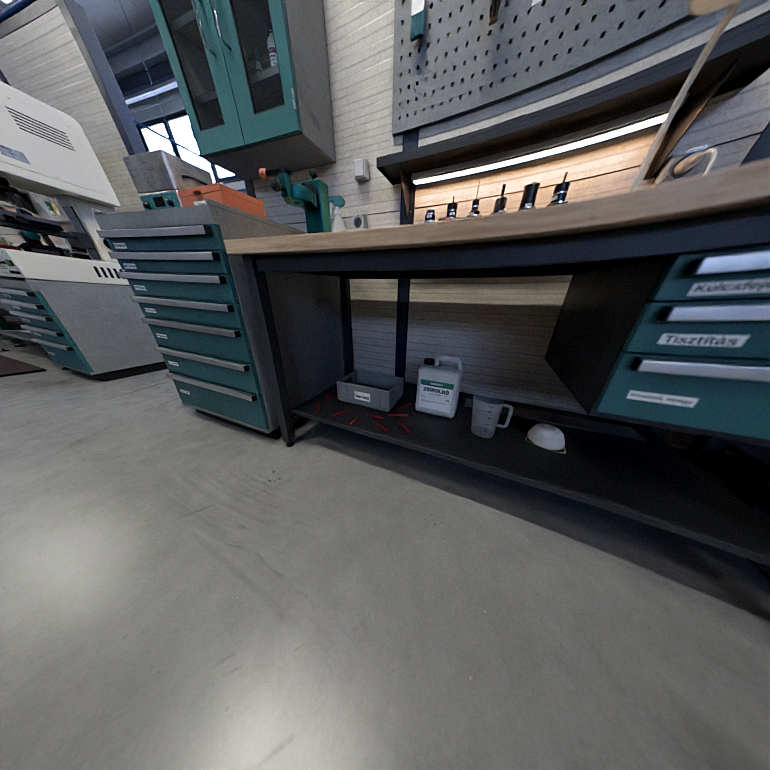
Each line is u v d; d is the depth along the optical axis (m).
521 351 1.203
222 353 1.032
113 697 0.496
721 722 0.495
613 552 0.723
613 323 0.557
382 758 0.426
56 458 1.088
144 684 0.503
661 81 0.728
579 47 0.834
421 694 0.476
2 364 2.131
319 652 0.519
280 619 0.565
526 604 0.598
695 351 0.459
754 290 0.414
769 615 0.639
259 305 0.862
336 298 1.431
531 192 0.829
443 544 0.718
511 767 0.427
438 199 1.122
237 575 0.646
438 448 0.842
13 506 0.881
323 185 0.795
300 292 1.154
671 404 0.498
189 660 0.522
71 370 2.089
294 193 0.716
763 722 0.505
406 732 0.444
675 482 0.730
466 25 0.915
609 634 0.567
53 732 0.477
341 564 0.665
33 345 2.780
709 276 0.423
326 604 0.587
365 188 1.242
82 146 1.725
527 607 0.593
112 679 0.514
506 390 1.305
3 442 1.203
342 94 1.150
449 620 0.564
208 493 0.890
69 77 1.828
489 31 0.909
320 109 1.121
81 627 0.584
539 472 0.741
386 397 1.044
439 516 0.803
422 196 1.145
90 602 0.621
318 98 1.104
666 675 0.528
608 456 0.823
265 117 1.077
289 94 1.004
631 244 0.433
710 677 0.537
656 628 0.586
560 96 0.884
